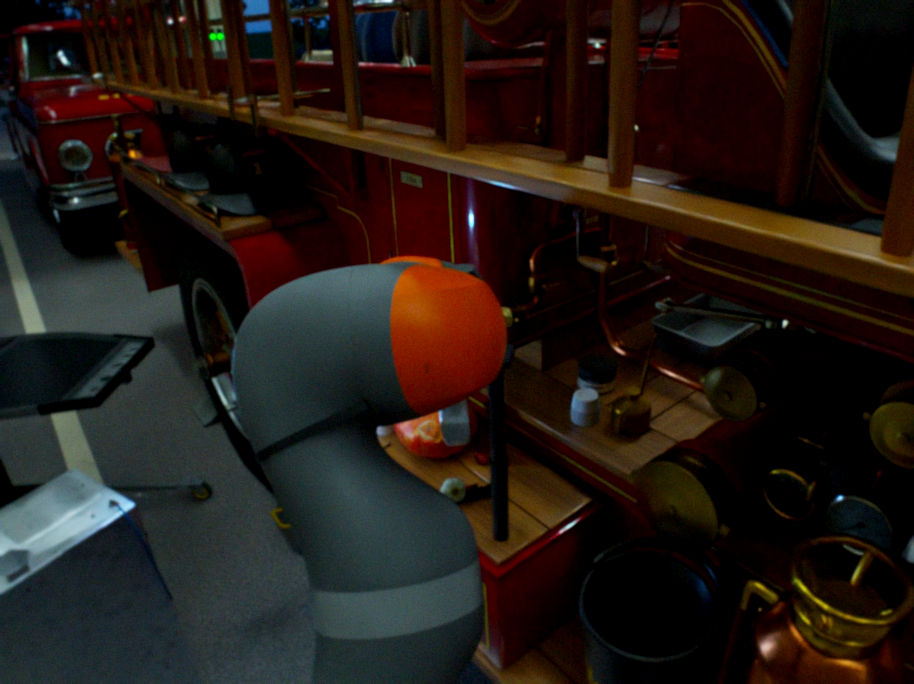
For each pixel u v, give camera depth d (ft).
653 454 4.183
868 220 2.110
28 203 22.231
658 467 3.331
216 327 8.481
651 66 4.971
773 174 2.513
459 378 1.599
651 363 4.980
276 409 1.528
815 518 3.158
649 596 3.727
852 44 3.803
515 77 4.087
